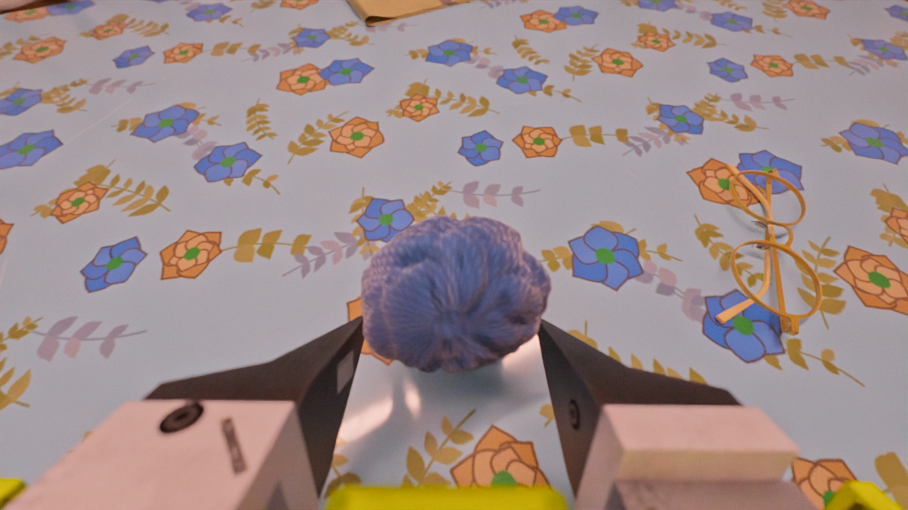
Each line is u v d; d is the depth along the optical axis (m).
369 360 0.181
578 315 0.194
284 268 0.210
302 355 0.100
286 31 0.354
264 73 0.316
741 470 0.071
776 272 0.198
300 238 0.221
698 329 0.189
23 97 0.299
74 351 0.184
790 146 0.263
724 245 0.217
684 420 0.075
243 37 0.349
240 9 0.379
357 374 0.178
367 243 0.219
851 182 0.244
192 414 0.071
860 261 0.211
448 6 0.379
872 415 0.167
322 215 0.231
